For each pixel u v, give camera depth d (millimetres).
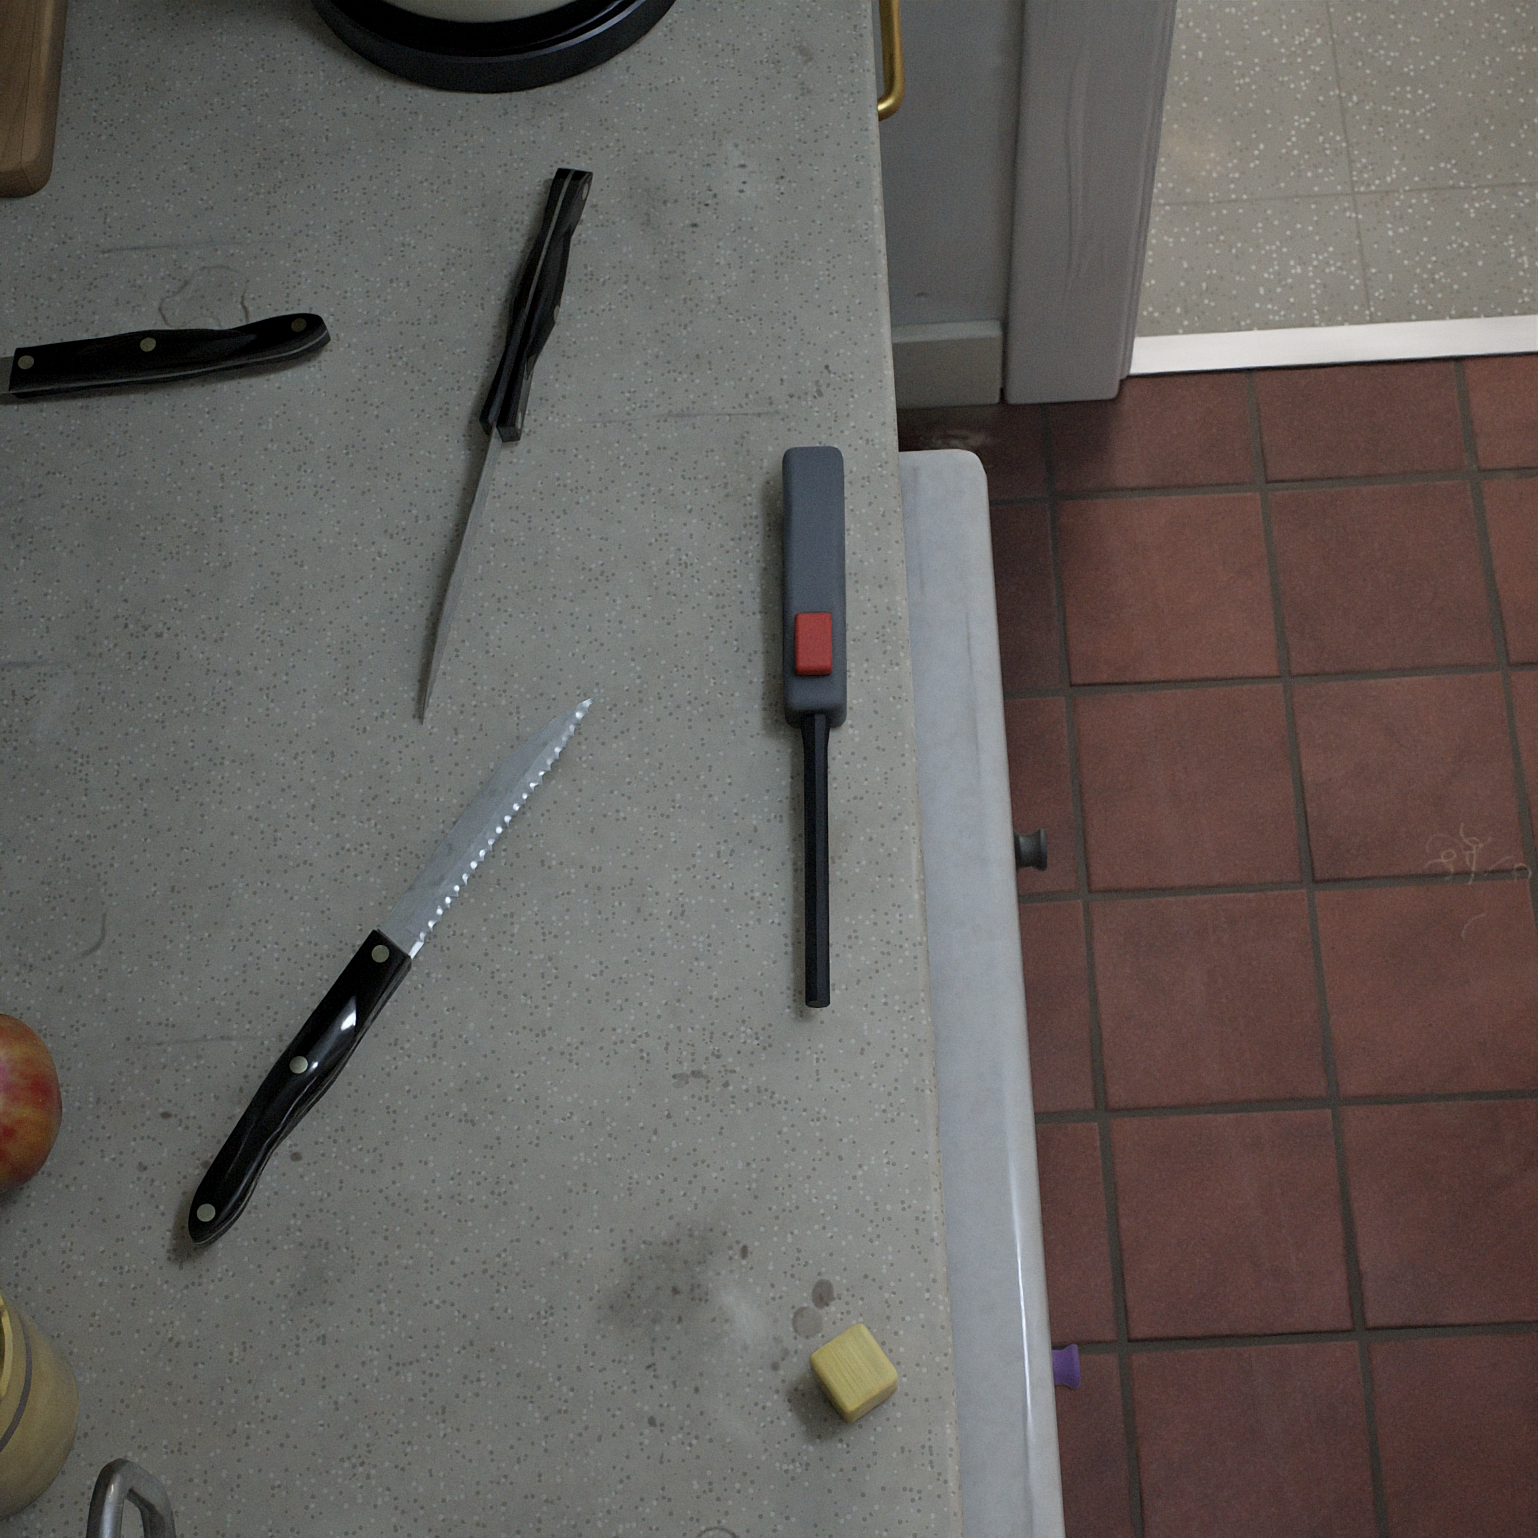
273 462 1159
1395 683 2084
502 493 1149
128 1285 1029
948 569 1188
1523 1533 1849
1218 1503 1863
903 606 1123
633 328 1176
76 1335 1023
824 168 1203
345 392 1170
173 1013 1069
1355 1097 1967
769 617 1122
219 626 1131
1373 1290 1913
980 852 1138
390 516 1147
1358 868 2030
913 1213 1027
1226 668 2095
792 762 1098
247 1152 1028
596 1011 1062
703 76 1224
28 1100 1002
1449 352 2186
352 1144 1046
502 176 1208
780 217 1194
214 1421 1009
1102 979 2006
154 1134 1051
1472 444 2160
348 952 1075
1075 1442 1883
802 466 1120
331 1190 1040
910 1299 1015
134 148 1222
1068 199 1939
